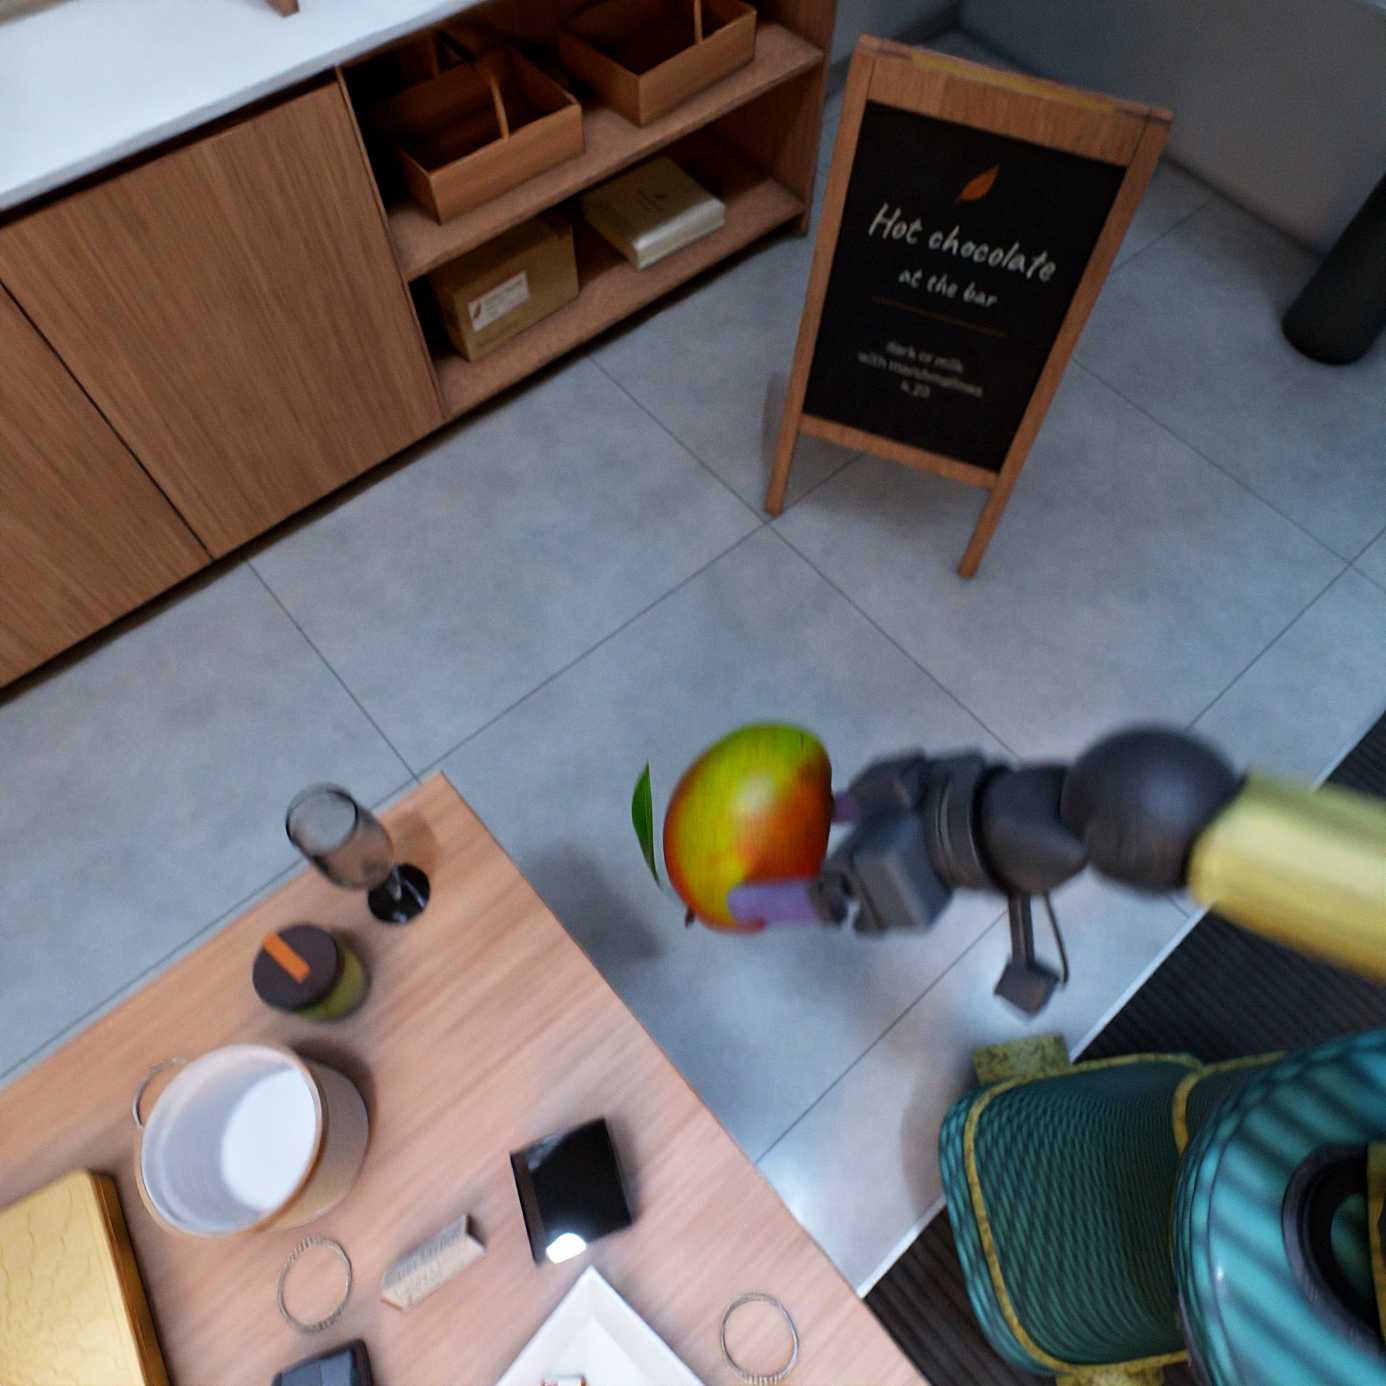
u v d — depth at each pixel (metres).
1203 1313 0.692
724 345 2.313
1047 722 1.887
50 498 1.575
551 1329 0.738
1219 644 1.978
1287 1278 0.693
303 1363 0.714
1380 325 2.234
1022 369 1.672
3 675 1.753
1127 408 2.259
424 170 1.720
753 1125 1.551
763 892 0.531
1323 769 1.859
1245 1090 0.763
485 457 2.141
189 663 1.893
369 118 1.781
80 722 1.831
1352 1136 0.737
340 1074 0.822
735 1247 0.780
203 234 1.446
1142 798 0.396
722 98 1.998
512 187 1.849
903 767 0.499
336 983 0.784
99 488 1.622
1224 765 0.404
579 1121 0.818
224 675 1.884
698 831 0.569
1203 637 1.984
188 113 1.308
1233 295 2.439
